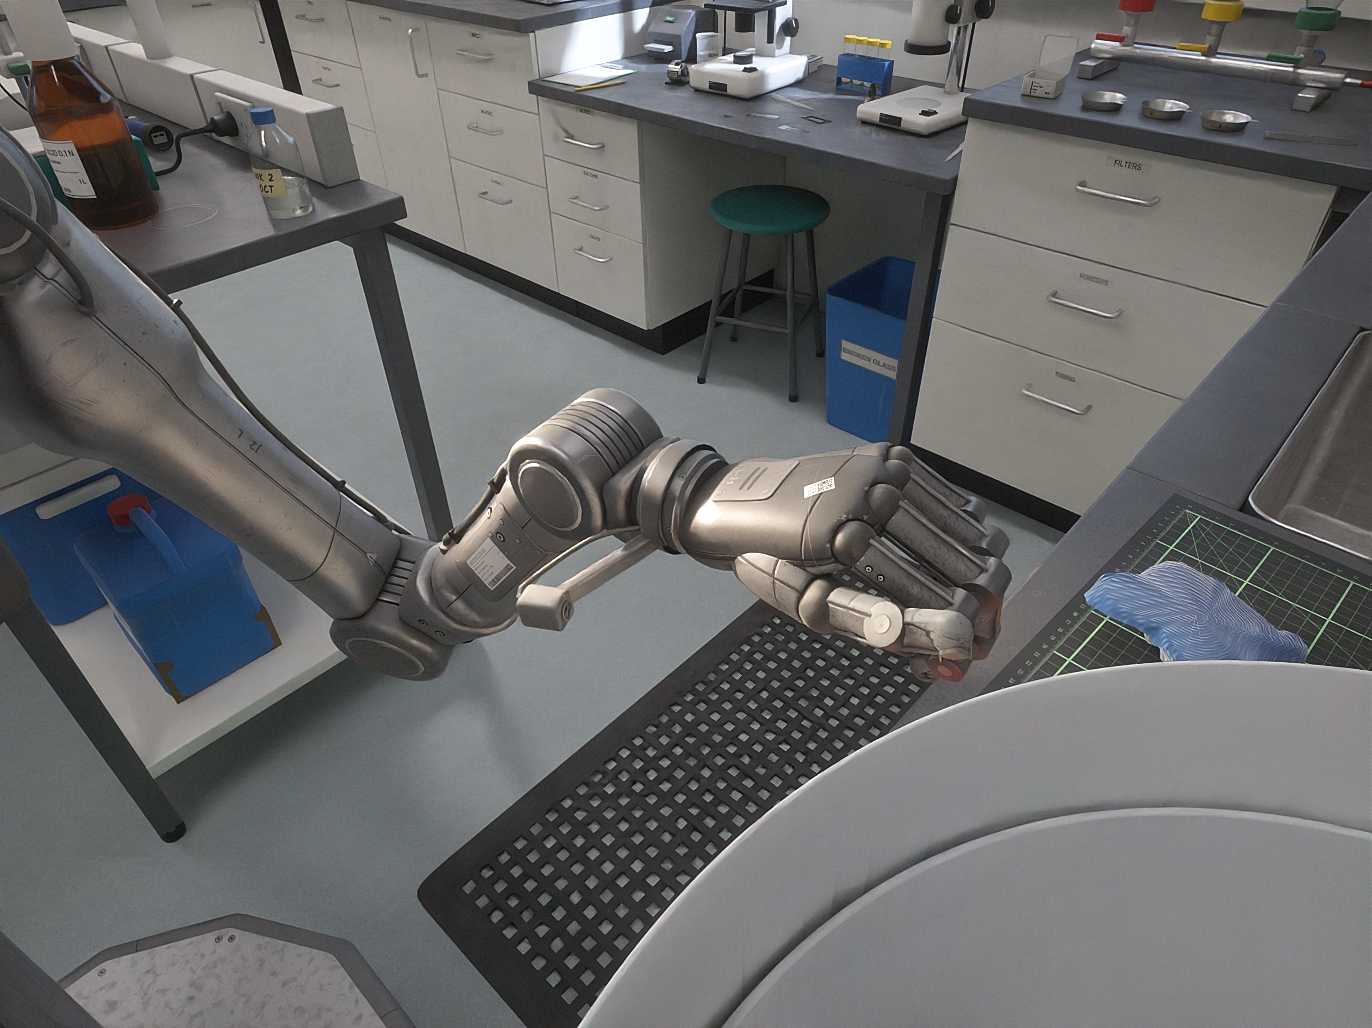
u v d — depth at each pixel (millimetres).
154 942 1053
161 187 1278
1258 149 1332
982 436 1957
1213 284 1489
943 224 1807
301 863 1405
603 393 525
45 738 1608
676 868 1378
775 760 1543
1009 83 1671
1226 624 510
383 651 727
